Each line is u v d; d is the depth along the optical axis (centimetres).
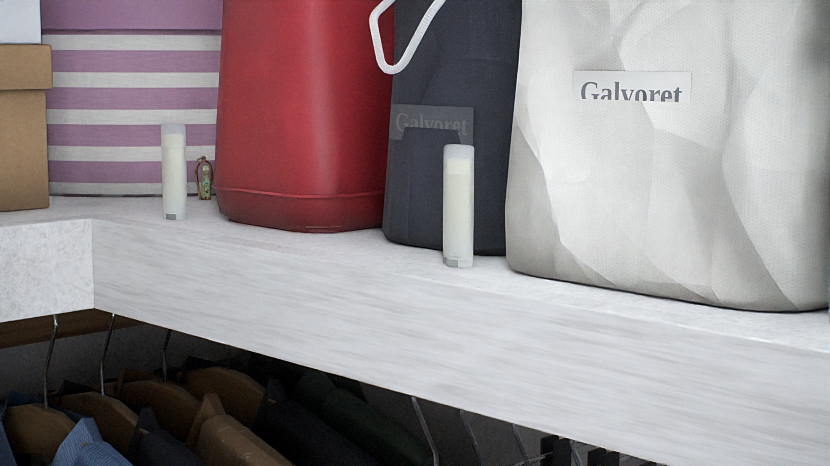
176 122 104.0
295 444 113.6
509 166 69.2
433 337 67.0
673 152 60.8
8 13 93.2
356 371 71.7
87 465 102.3
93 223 90.6
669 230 61.2
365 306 70.6
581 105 64.5
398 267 70.4
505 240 74.2
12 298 87.3
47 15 102.4
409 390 68.7
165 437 107.0
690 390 55.8
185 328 83.6
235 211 88.0
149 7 101.9
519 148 67.9
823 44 57.4
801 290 58.1
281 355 76.5
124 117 103.4
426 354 67.5
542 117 66.4
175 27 102.5
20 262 87.4
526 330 62.3
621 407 58.6
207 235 82.4
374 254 75.5
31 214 93.5
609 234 63.7
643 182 62.1
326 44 82.4
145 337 150.1
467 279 66.7
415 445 114.0
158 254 85.0
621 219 63.2
